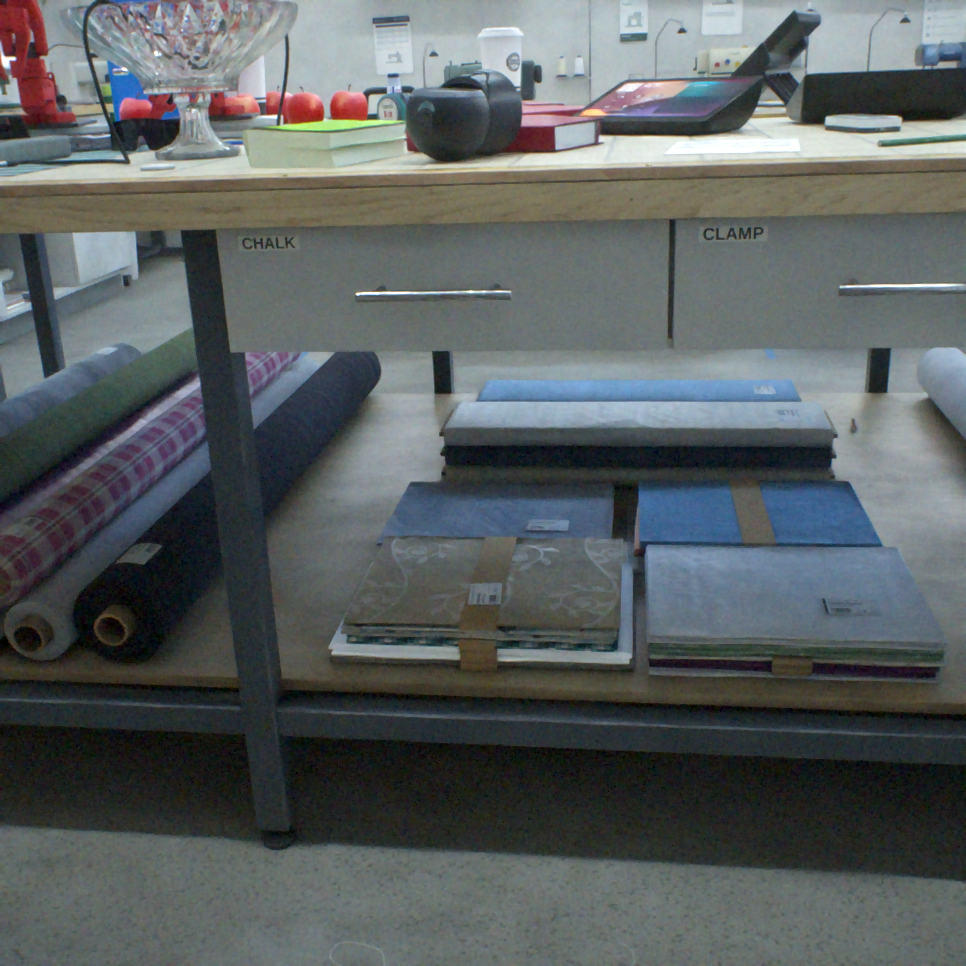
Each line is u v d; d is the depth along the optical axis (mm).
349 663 1552
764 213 1135
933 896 1419
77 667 1572
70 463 2107
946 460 2221
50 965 1368
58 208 1233
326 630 1647
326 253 1241
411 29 6272
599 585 1599
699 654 1475
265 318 1277
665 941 1365
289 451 2116
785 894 1433
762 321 1203
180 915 1441
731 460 2092
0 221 1247
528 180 1155
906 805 1592
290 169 1265
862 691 1432
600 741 1430
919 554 1813
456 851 1537
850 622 1474
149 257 6816
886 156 1123
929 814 1571
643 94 1666
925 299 1173
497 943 1373
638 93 1676
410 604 1564
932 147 1201
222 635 1645
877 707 1416
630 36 6132
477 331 1249
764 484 1986
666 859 1505
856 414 2525
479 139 1254
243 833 1592
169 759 1772
